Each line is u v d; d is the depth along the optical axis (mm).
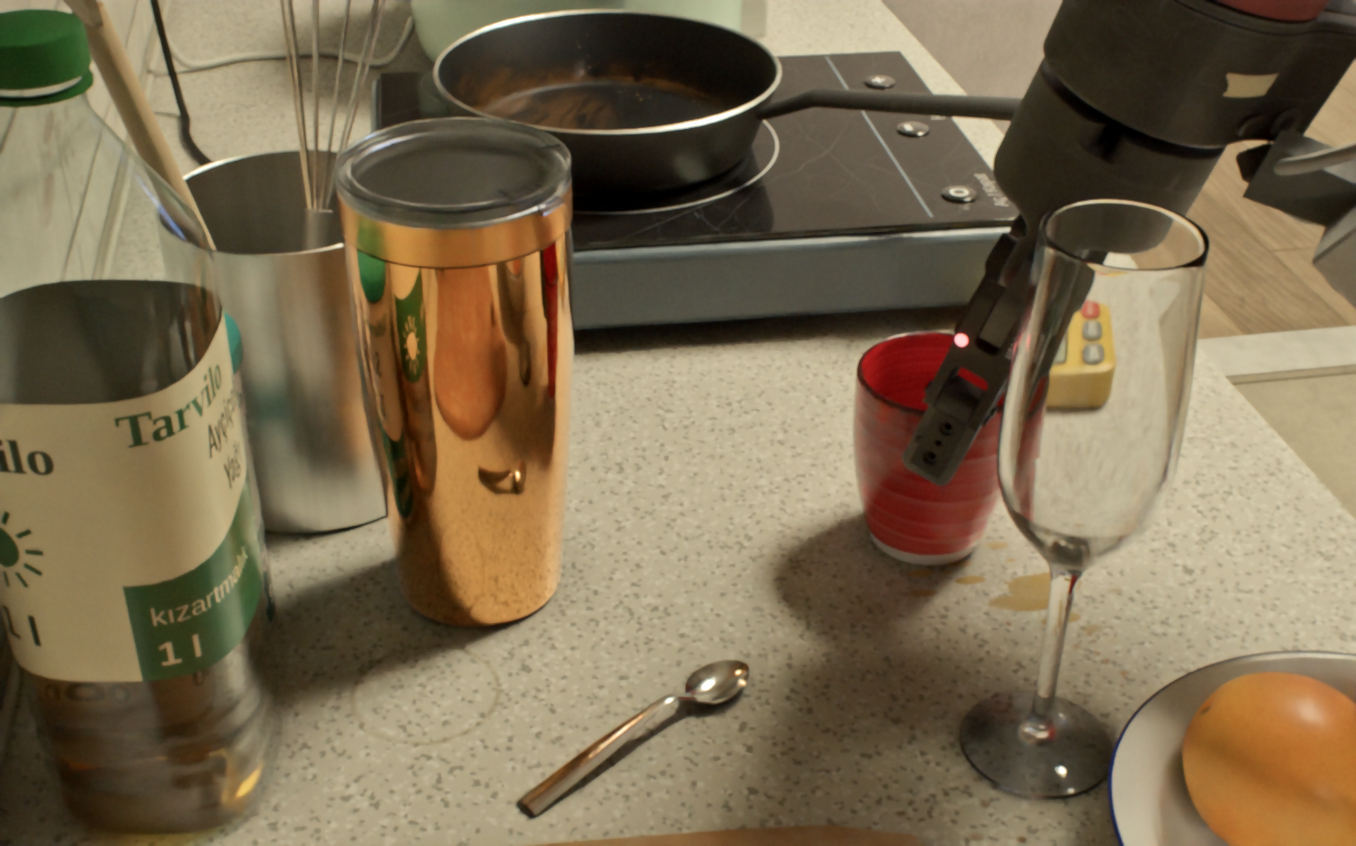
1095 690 661
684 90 1032
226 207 760
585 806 605
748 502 770
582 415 833
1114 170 591
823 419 832
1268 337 2760
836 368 875
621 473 790
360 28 1326
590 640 685
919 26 2239
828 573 725
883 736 638
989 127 1159
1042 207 611
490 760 625
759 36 1254
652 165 891
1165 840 563
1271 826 541
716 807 605
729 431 822
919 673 669
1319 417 2548
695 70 1027
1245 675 571
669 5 1156
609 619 697
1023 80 2310
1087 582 720
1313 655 615
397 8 1368
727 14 1204
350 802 606
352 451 729
